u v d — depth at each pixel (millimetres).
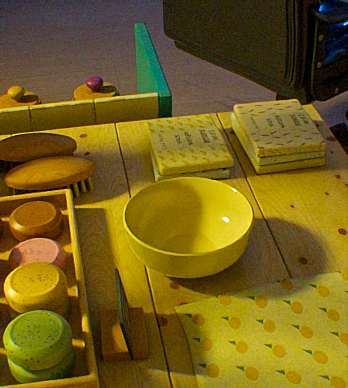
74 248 766
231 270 779
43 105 1052
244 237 738
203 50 1933
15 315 687
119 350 669
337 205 873
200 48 1939
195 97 2782
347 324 705
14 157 916
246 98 2771
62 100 2782
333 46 1863
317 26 1645
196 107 2715
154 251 723
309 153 928
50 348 617
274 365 664
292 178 922
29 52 3170
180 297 746
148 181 921
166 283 764
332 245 811
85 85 1257
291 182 915
